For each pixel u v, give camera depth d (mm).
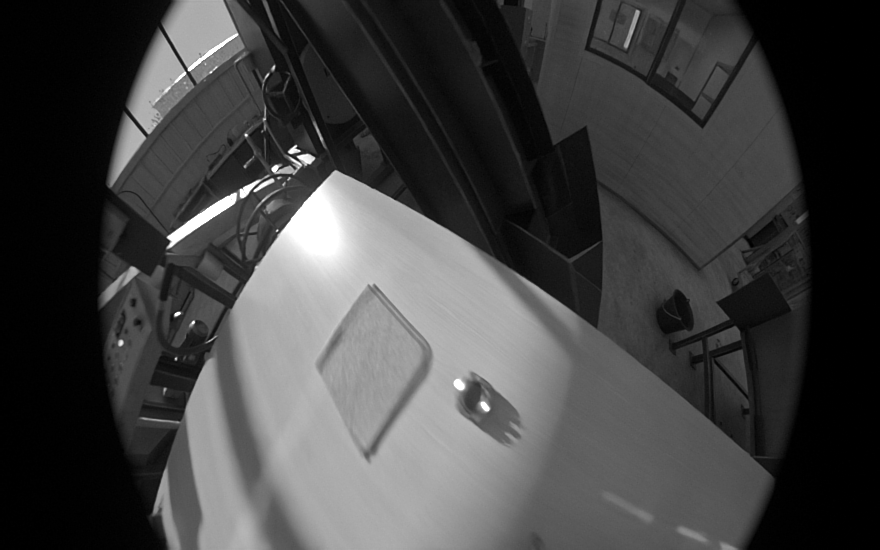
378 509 162
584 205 843
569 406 206
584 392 211
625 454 165
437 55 348
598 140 1446
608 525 129
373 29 277
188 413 160
